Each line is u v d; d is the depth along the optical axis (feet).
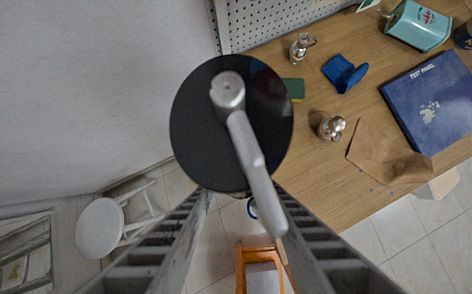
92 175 2.974
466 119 1.506
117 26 1.021
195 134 0.223
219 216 4.114
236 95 0.182
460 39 1.700
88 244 2.664
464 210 4.154
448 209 4.157
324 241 0.206
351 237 4.016
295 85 1.534
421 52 1.735
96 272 3.514
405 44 1.756
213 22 1.278
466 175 4.338
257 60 0.268
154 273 0.165
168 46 1.309
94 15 0.921
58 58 1.032
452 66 1.625
